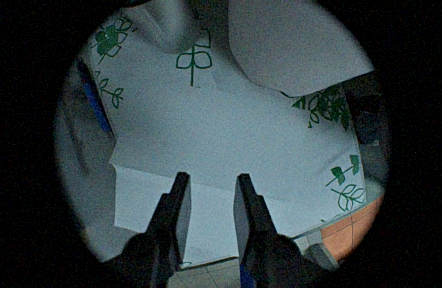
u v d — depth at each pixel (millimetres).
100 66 175
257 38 90
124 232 205
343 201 184
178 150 181
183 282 1216
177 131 181
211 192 188
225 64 169
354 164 177
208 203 191
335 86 167
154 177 185
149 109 177
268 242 50
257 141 178
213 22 163
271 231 61
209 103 172
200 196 190
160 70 173
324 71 85
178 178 79
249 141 179
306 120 171
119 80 176
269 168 179
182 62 171
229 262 1162
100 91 179
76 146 192
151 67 173
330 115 171
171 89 172
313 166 180
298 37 66
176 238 54
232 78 171
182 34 137
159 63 172
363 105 158
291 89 137
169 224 53
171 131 181
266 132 175
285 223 191
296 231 192
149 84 173
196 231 197
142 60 172
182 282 1218
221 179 175
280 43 79
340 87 166
